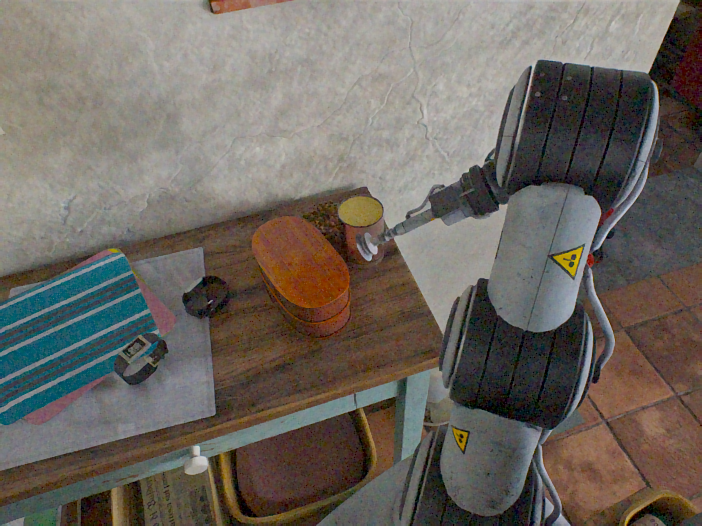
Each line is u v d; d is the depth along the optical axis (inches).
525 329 13.38
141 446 27.05
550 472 54.42
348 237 32.10
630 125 11.65
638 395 59.62
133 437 27.39
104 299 33.31
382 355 29.96
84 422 28.00
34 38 26.18
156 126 31.72
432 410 59.39
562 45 36.85
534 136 12.28
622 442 56.16
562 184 12.55
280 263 30.26
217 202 37.55
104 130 30.89
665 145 89.37
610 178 12.15
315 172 38.33
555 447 56.12
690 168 85.10
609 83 12.04
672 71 104.88
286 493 52.04
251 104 32.64
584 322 13.42
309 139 35.98
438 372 52.20
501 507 15.22
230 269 34.87
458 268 54.00
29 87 27.82
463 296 14.73
